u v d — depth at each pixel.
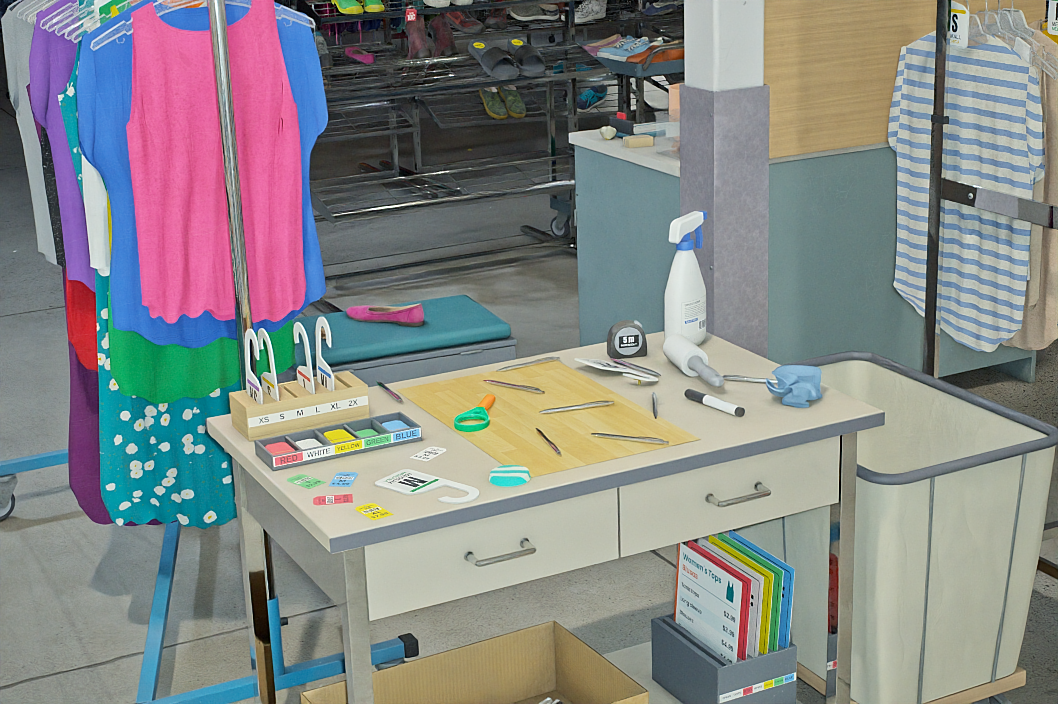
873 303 5.045
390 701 3.115
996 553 3.172
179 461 3.736
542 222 7.769
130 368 3.394
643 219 4.832
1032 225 3.582
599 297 5.145
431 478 2.666
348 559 2.530
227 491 3.806
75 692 3.711
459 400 3.021
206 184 3.174
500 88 8.627
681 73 8.954
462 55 6.792
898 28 4.802
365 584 2.555
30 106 3.662
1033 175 3.433
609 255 5.046
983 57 3.514
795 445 2.827
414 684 3.132
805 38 4.666
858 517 3.076
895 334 5.115
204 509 3.793
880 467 3.668
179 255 3.179
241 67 3.148
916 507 3.038
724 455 2.764
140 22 3.044
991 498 3.119
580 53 6.806
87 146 3.092
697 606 3.222
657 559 4.263
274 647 3.392
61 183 3.516
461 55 6.790
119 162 3.134
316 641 3.903
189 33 3.090
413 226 7.782
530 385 3.086
